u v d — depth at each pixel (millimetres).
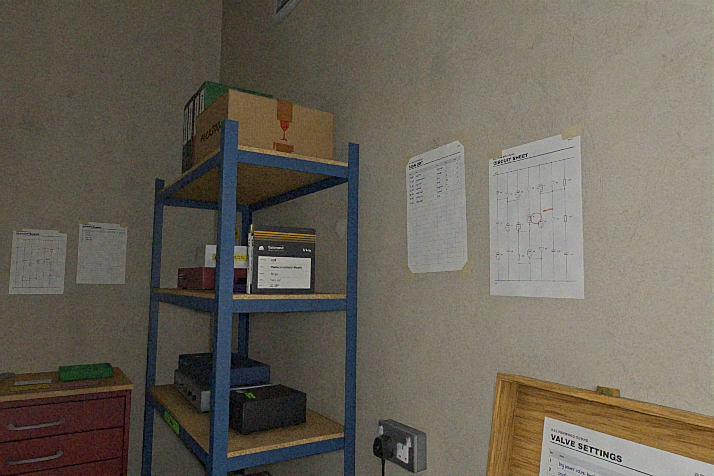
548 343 903
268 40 2184
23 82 2293
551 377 894
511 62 1014
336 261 1571
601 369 816
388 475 1282
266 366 1670
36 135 2307
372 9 1475
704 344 692
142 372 2485
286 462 1793
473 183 1085
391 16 1388
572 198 875
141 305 2503
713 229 691
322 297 1363
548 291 906
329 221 1624
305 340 1721
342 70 1607
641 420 727
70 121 2386
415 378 1213
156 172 2583
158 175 2588
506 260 992
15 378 2095
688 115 726
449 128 1160
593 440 781
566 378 869
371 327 1385
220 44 2815
